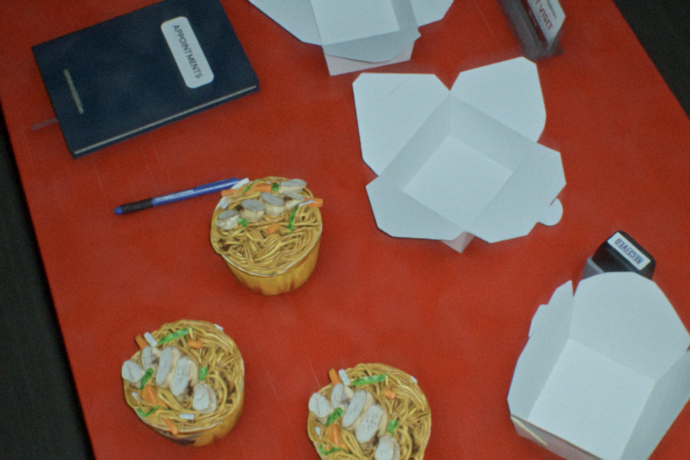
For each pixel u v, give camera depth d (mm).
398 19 1224
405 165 1098
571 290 975
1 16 1250
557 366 1024
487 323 1048
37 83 1202
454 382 1019
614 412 1001
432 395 1014
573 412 1002
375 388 929
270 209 1004
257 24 1235
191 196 1119
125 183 1136
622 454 977
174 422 937
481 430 996
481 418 1002
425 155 1127
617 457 980
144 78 1177
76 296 1073
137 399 940
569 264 1077
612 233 1092
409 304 1060
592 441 988
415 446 911
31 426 1949
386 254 1087
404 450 906
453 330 1045
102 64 1188
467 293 1064
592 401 1006
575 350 1031
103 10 1251
